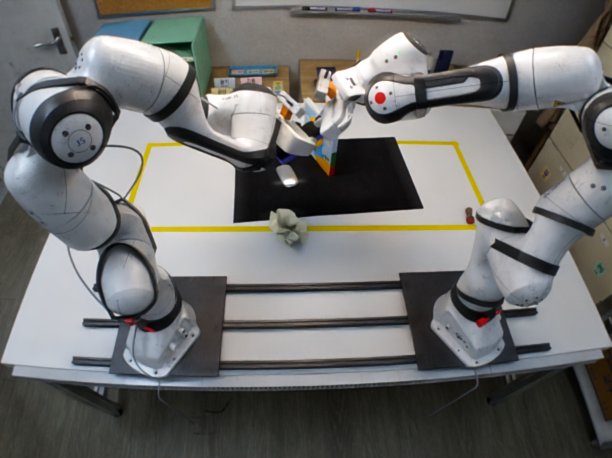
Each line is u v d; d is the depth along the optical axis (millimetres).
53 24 1626
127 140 1496
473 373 945
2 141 2135
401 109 679
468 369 952
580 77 533
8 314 1805
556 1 1762
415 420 1581
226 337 992
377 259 1165
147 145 1477
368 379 935
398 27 1911
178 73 557
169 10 1763
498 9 1808
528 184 1402
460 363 934
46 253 1135
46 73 469
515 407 1607
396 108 683
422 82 643
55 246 1154
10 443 1404
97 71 469
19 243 2101
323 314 1044
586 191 587
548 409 1594
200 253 1159
